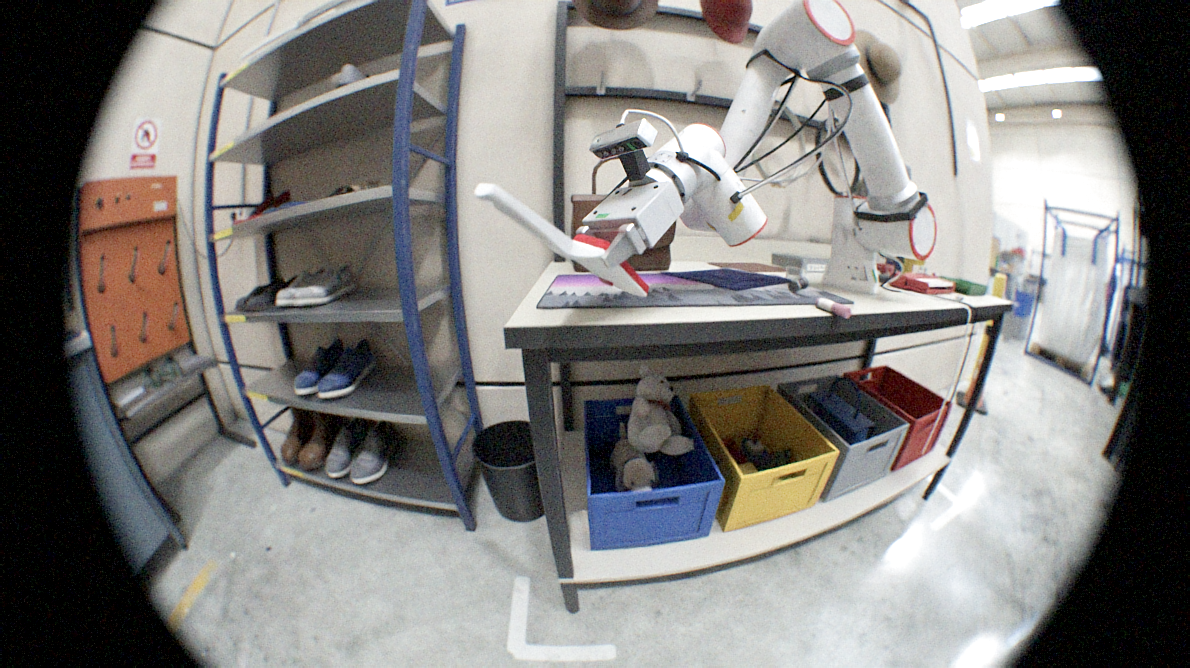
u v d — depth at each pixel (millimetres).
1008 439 774
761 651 443
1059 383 879
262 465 856
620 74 894
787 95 448
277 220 576
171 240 576
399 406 787
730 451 919
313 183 866
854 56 319
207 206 502
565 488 863
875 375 1071
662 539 648
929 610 322
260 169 798
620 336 391
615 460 841
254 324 967
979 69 4458
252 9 475
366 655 337
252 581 339
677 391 1201
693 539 665
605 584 722
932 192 1079
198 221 768
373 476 864
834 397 916
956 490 698
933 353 1347
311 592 442
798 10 309
